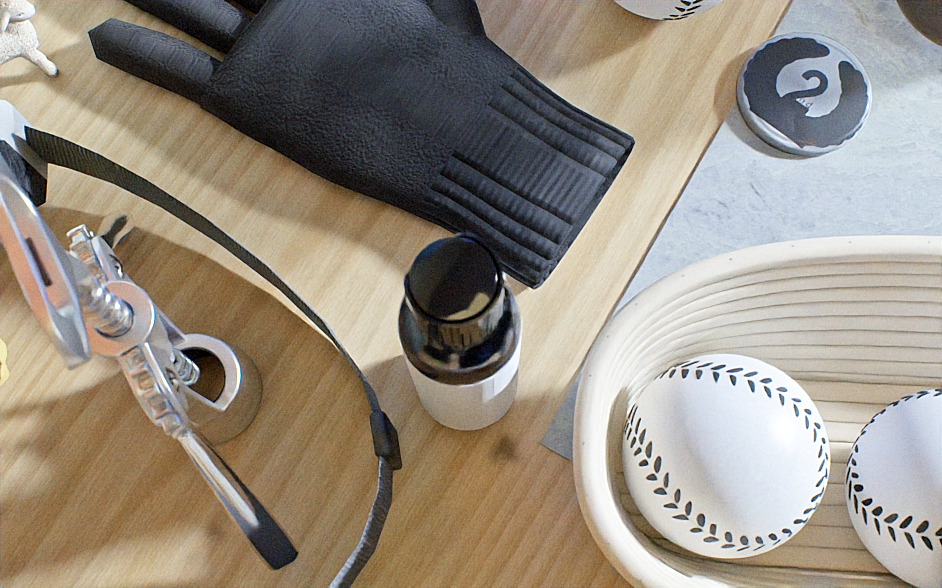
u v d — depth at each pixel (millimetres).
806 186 476
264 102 469
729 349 433
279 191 482
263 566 439
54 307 272
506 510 443
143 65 480
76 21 508
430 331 325
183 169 486
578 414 373
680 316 402
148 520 445
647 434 385
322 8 477
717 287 395
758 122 478
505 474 447
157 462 451
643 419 390
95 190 485
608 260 470
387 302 468
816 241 392
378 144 461
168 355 372
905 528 374
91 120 494
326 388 458
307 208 480
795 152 477
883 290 411
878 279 406
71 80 499
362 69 469
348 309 467
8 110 432
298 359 462
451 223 458
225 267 473
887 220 471
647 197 478
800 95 480
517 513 442
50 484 450
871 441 392
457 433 452
